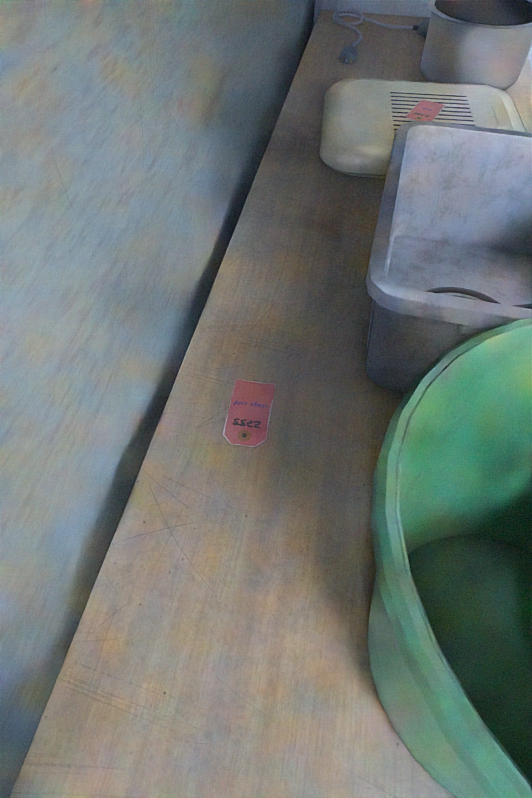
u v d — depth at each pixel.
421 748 0.259
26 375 0.313
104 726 0.320
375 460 0.439
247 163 0.842
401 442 0.202
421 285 0.576
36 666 0.390
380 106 0.775
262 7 0.769
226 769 0.307
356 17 1.132
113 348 0.433
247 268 0.597
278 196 0.691
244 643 0.349
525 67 0.970
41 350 0.325
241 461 0.437
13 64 0.258
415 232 0.631
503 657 0.342
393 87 0.817
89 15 0.318
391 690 0.265
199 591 0.370
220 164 0.677
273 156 0.757
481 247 0.620
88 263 0.367
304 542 0.394
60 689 0.332
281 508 0.411
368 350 0.478
